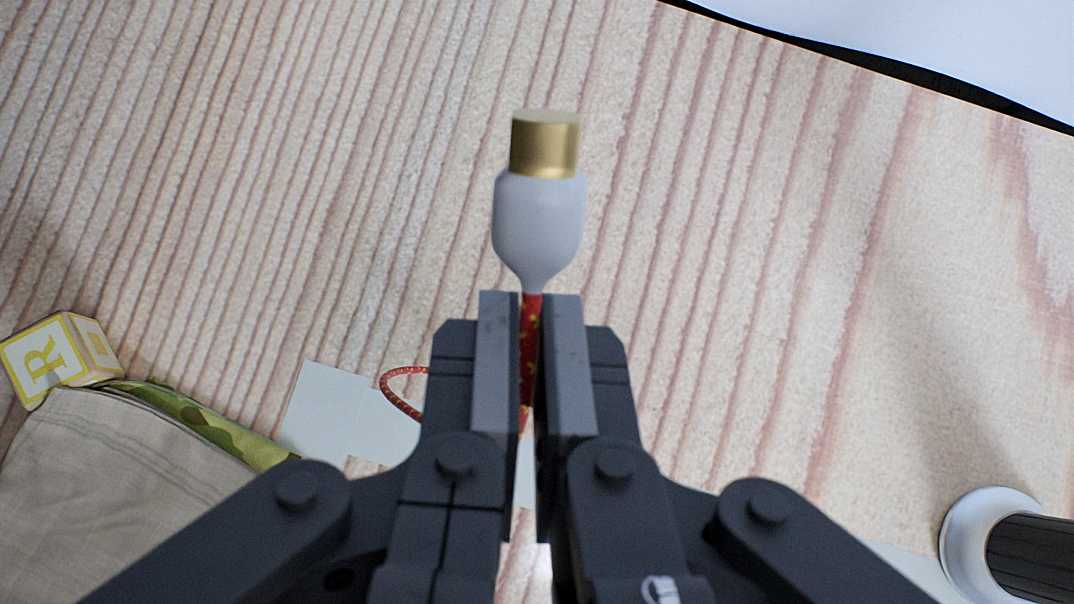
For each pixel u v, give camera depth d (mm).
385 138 433
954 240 446
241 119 430
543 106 442
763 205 442
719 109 448
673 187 440
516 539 407
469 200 431
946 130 456
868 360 433
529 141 118
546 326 131
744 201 441
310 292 418
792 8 433
